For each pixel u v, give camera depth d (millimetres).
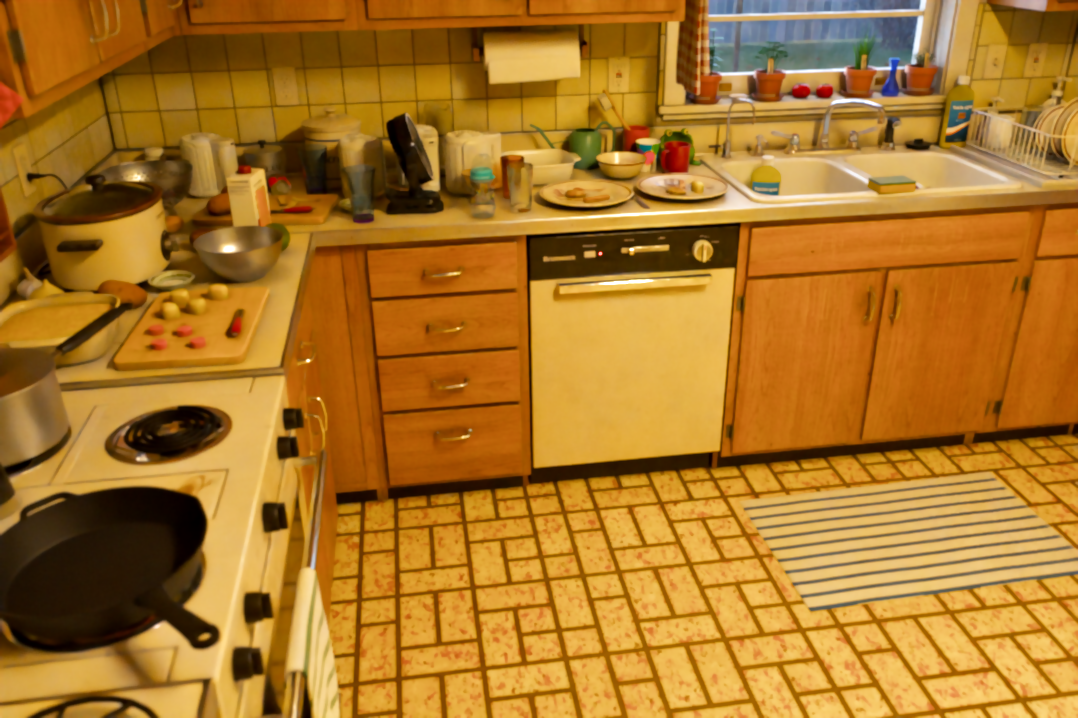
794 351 2802
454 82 2900
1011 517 2782
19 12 1405
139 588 1120
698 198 2574
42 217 1935
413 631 2371
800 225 2630
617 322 2679
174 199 2475
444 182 2836
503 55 2734
